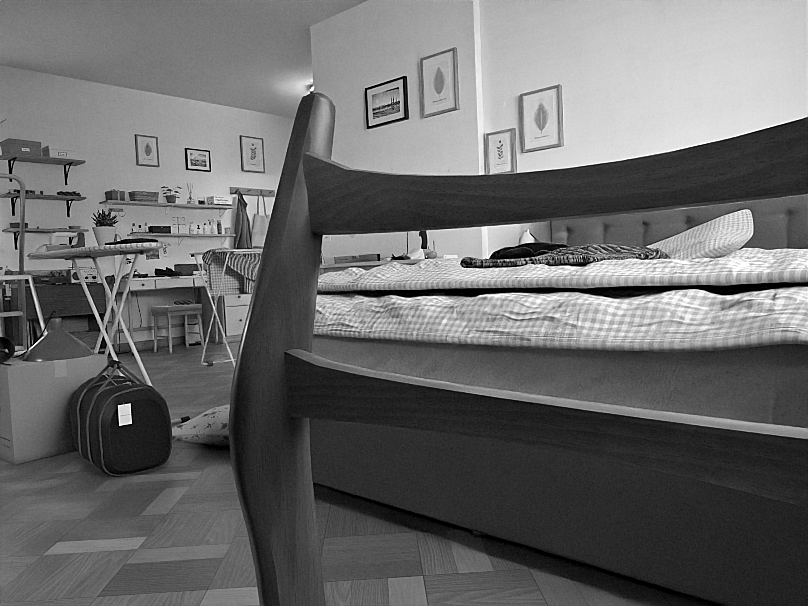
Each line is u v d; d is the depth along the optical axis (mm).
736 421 241
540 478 1463
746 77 3142
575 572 1488
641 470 1301
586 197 305
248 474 363
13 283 5044
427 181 357
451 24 4233
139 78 6314
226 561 1626
